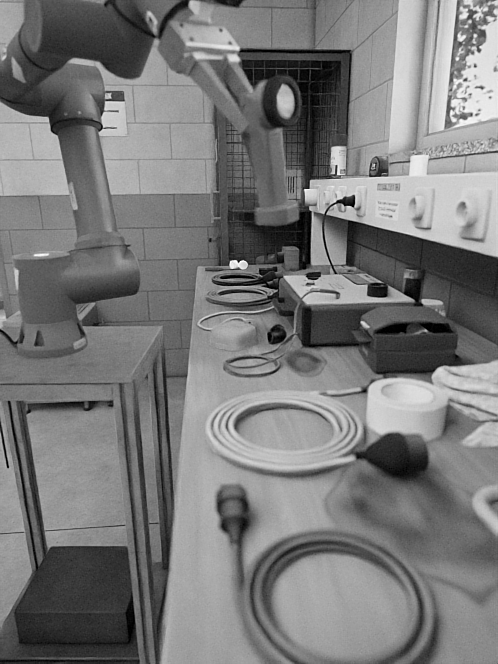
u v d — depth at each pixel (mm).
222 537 506
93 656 1180
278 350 1071
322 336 1070
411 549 487
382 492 577
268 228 3048
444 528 516
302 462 611
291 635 396
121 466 995
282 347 1091
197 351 1070
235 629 402
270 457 624
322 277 1347
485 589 439
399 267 1655
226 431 687
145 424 2632
